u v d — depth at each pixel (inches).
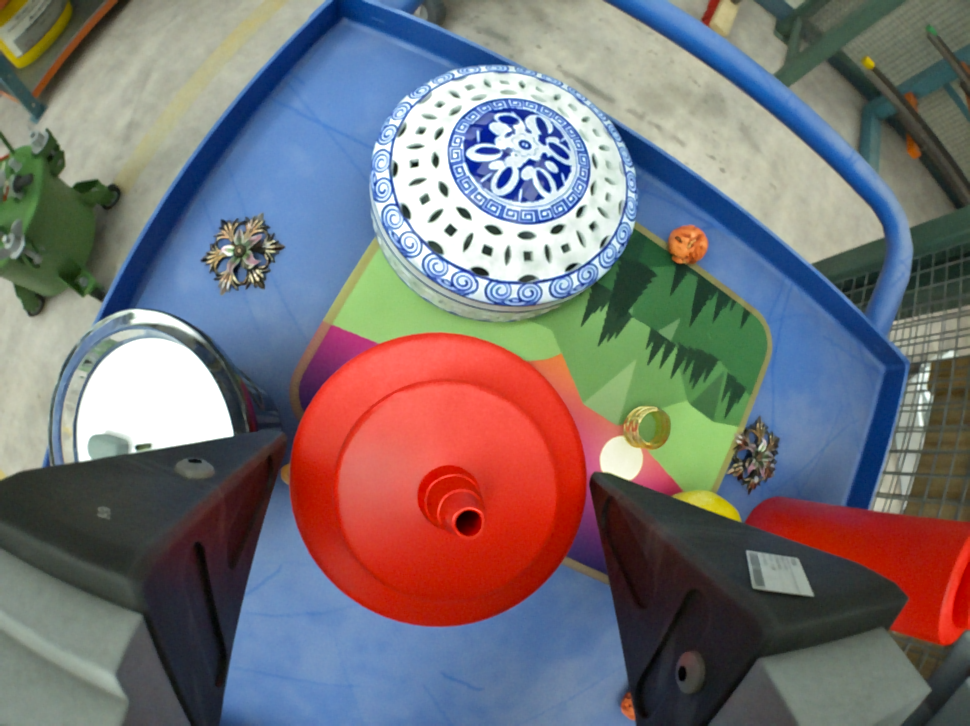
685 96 50.22
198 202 9.21
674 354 10.99
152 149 37.93
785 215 51.69
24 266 25.06
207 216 9.24
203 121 39.24
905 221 11.60
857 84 58.00
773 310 11.86
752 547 2.55
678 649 2.35
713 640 2.04
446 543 3.18
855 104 58.29
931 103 49.93
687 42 10.68
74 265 31.45
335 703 8.97
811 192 53.18
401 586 3.10
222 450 2.86
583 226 8.28
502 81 8.34
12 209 21.64
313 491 3.43
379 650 9.31
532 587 3.71
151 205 37.77
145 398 5.84
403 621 3.51
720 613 2.05
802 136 11.42
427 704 9.38
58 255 28.54
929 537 6.15
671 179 11.13
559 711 9.95
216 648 2.13
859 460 12.19
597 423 10.49
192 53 39.13
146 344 5.89
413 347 3.67
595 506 3.81
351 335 9.62
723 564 2.28
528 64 46.45
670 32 10.64
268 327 9.40
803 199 52.69
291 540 9.16
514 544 3.27
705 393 11.09
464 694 9.57
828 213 53.55
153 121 38.01
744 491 11.28
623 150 8.91
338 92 10.01
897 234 11.80
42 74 30.12
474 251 7.95
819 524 8.94
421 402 3.22
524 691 9.83
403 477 3.16
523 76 8.51
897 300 11.98
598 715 10.12
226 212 9.34
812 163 53.84
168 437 5.88
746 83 10.92
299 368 9.36
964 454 15.37
